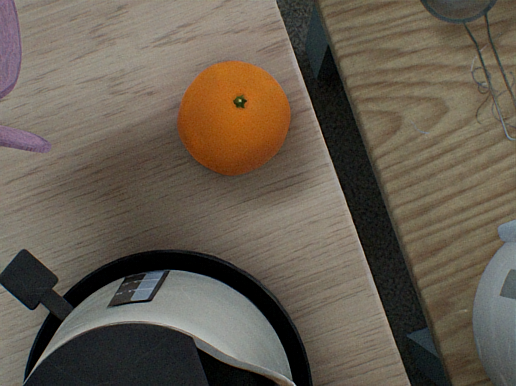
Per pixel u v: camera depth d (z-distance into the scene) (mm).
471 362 866
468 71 873
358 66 873
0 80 582
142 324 521
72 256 738
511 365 743
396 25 874
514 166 871
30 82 742
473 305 867
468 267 868
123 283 656
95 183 740
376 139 871
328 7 875
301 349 714
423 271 868
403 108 872
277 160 740
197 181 740
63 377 516
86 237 739
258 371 525
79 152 740
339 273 738
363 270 738
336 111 1624
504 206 870
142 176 740
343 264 738
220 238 739
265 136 697
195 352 520
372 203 1620
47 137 741
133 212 739
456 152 871
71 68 742
